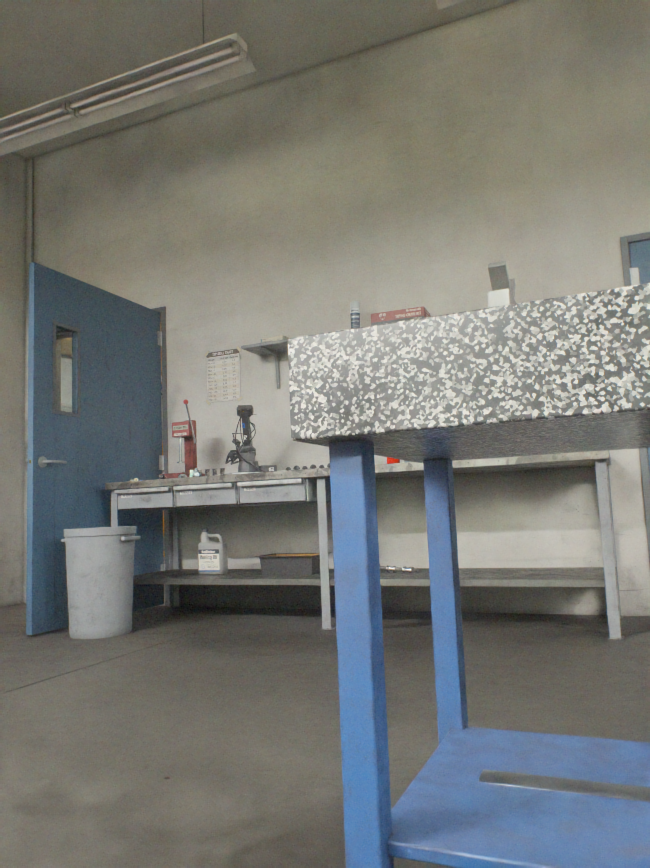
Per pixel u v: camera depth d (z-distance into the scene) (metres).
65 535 3.786
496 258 4.188
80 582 3.712
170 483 4.133
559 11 4.160
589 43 4.072
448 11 4.334
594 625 3.482
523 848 0.837
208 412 4.935
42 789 1.641
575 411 0.756
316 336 0.892
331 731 1.984
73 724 2.154
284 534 4.608
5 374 5.510
